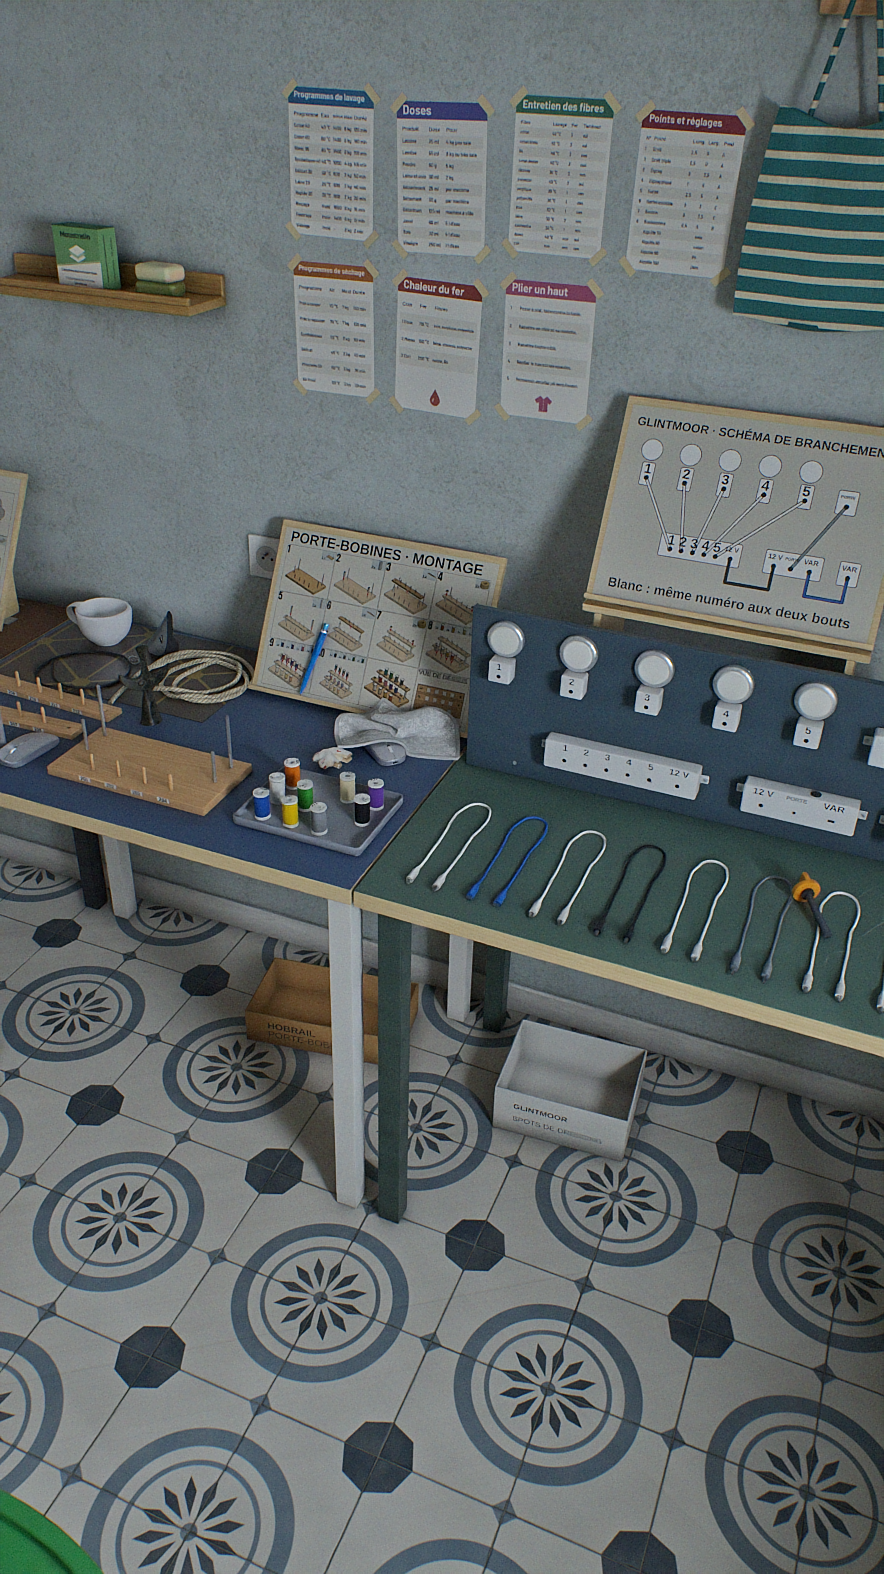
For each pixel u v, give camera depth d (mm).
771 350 1772
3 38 1994
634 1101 2266
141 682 2066
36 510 2463
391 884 1733
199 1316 1970
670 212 1734
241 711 2164
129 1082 2404
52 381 2292
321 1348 1928
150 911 2874
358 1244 2097
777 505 1782
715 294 1765
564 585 2087
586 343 1871
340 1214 2149
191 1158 2247
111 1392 1856
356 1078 1997
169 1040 2508
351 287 1973
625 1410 1855
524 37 1696
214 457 2235
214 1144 2276
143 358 2190
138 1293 2003
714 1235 2134
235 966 2713
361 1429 1818
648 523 1844
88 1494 1726
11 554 2397
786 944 1643
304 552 2188
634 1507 1732
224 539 2317
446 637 2104
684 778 1845
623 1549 1683
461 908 1690
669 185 1717
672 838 1856
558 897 1718
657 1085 2440
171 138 1967
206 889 2827
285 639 2205
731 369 1807
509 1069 2380
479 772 2007
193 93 1917
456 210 1848
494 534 2091
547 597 2111
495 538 2094
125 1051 2477
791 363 1771
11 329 2270
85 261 2046
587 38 1667
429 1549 1676
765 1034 2398
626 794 1935
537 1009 2590
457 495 2082
